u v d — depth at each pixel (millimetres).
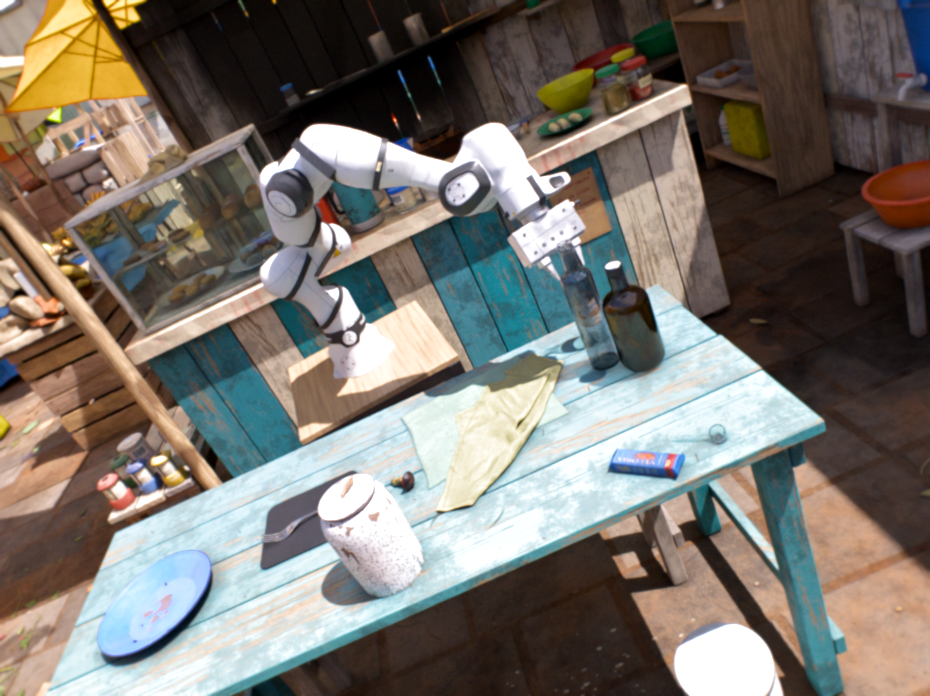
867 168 2992
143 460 2490
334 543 1036
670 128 2274
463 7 3907
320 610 1119
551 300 2478
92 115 8207
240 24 3770
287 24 3805
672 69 4157
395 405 1577
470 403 1452
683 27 3469
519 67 4094
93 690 1182
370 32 3887
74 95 6115
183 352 2344
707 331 1324
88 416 4019
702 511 1771
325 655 1811
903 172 2138
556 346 1505
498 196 1269
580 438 1213
